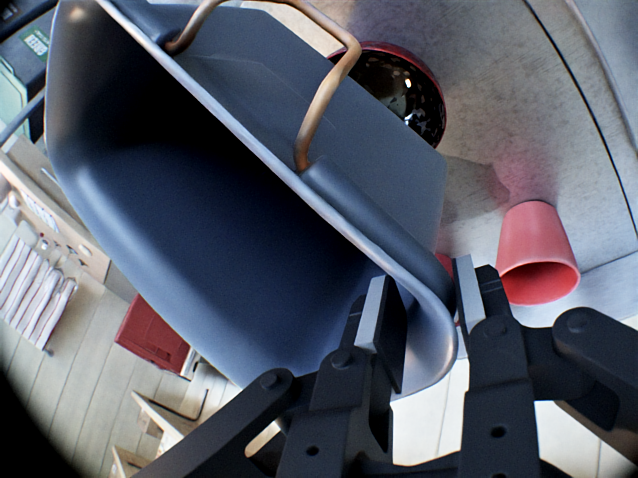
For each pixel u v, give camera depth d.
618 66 0.237
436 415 0.529
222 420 0.067
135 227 0.163
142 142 0.194
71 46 0.111
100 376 1.153
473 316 0.079
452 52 0.287
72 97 0.132
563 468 0.303
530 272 0.411
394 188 0.144
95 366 1.158
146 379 1.315
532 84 0.287
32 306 0.983
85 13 0.103
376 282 0.113
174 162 0.198
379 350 0.085
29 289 1.001
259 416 0.067
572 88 0.276
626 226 0.381
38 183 0.856
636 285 0.381
